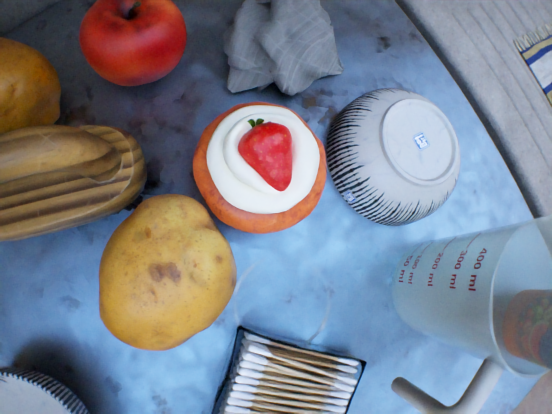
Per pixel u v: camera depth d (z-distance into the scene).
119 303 0.144
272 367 0.197
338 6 0.258
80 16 0.217
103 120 0.213
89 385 0.193
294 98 0.241
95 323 0.199
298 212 0.181
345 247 0.236
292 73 0.219
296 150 0.167
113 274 0.145
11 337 0.186
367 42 0.259
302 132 0.168
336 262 0.233
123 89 0.218
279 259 0.226
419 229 0.248
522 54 0.322
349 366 0.209
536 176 0.307
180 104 0.225
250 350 0.191
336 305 0.230
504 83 0.309
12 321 0.188
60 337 0.193
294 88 0.225
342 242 0.236
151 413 0.199
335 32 0.254
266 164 0.157
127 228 0.153
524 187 0.310
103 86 0.216
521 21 0.334
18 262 0.193
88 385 0.193
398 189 0.208
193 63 0.229
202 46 0.232
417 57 0.267
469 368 0.246
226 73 0.233
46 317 0.193
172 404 0.202
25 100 0.161
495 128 0.306
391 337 0.235
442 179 0.207
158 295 0.144
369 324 0.233
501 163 0.273
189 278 0.148
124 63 0.178
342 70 0.243
